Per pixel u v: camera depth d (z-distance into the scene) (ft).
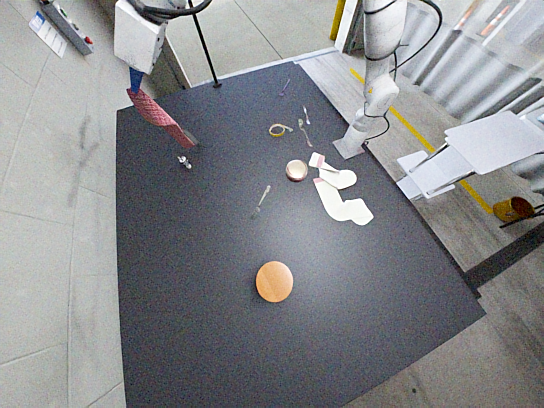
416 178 4.011
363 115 1.989
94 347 1.674
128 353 1.709
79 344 1.561
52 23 2.585
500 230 5.087
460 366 3.822
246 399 1.560
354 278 1.964
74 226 1.949
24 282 1.351
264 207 2.339
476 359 3.861
